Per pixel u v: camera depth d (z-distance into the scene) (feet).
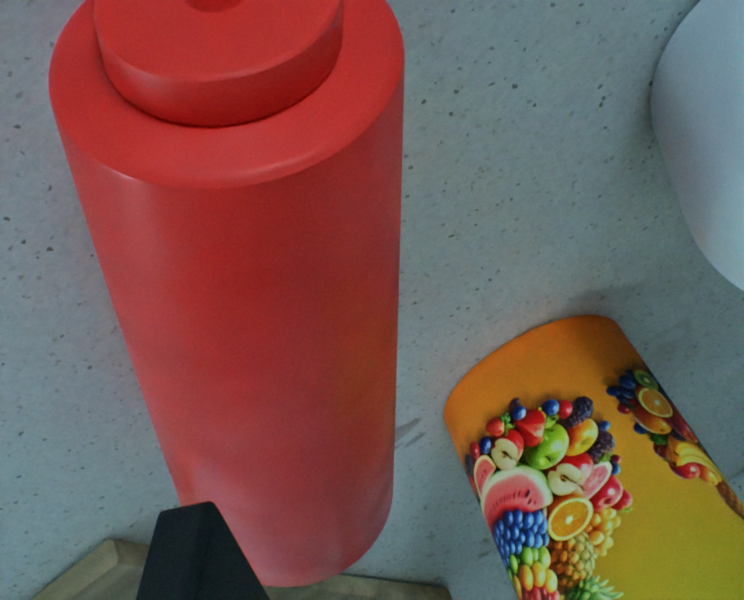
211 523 0.291
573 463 1.066
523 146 0.908
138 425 1.007
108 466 1.042
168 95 0.526
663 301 1.224
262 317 0.619
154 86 0.524
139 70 0.521
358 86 0.559
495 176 0.925
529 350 1.138
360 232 0.607
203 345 0.642
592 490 1.047
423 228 0.943
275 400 0.692
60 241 0.783
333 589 1.427
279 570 0.917
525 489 1.086
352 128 0.547
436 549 1.543
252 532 0.856
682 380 1.422
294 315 0.626
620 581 0.999
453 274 1.015
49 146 0.710
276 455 0.750
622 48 0.858
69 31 0.585
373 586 1.507
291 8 0.540
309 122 0.545
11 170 0.712
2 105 0.668
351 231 0.599
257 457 0.751
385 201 0.617
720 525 1.022
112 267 0.628
